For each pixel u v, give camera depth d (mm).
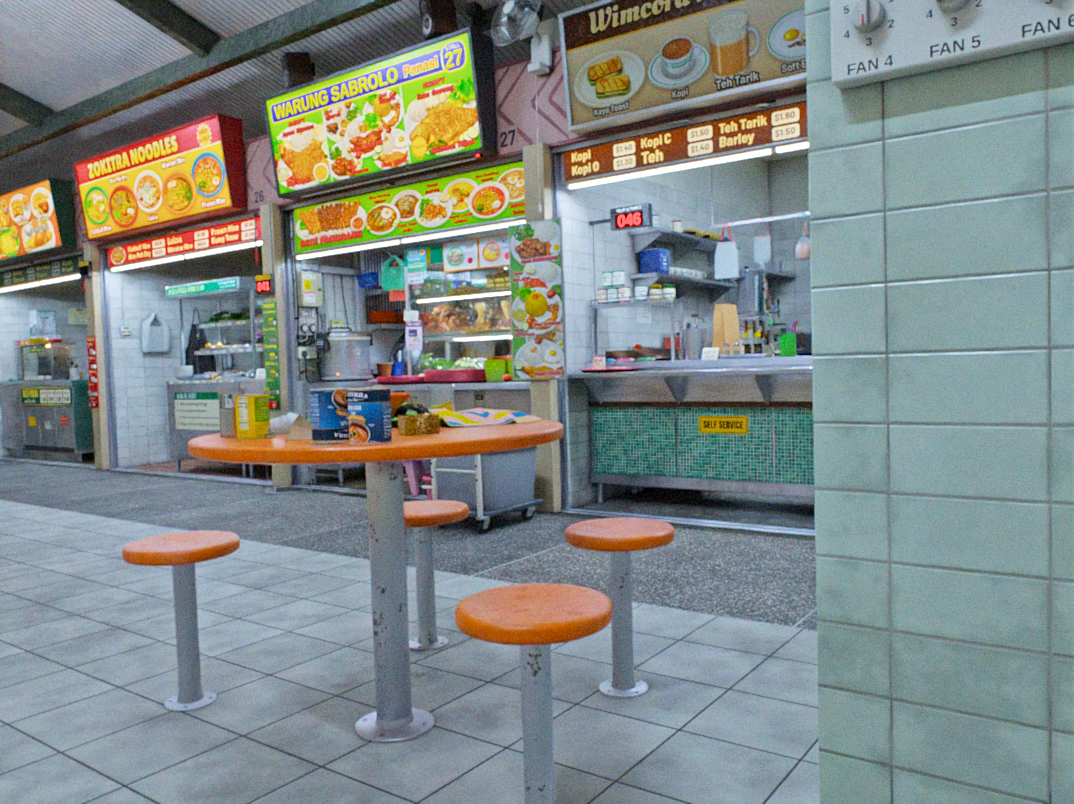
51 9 6180
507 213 5384
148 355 8667
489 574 3651
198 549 2193
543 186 5020
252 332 7374
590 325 5432
